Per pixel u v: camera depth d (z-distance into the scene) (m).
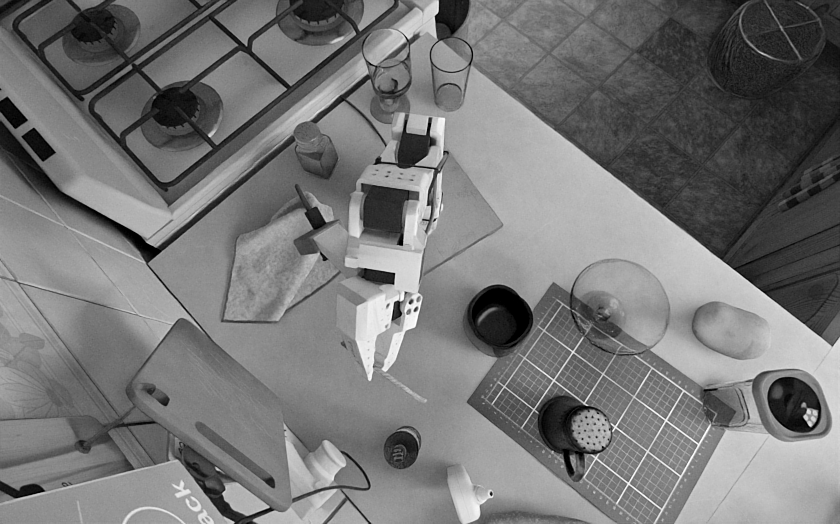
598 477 0.590
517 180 0.723
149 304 0.561
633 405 0.616
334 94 0.769
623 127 1.762
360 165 0.735
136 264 0.648
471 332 0.585
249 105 0.752
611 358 0.635
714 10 1.928
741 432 0.606
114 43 0.742
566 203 0.710
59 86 0.766
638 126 1.762
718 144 1.734
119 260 0.601
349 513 0.549
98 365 0.358
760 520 0.575
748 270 1.201
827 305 0.781
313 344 0.650
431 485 0.592
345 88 0.781
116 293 0.503
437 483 0.593
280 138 0.744
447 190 0.705
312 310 0.664
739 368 0.631
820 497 0.582
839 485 0.585
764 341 0.590
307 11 0.776
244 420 0.342
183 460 0.261
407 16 0.788
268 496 0.281
